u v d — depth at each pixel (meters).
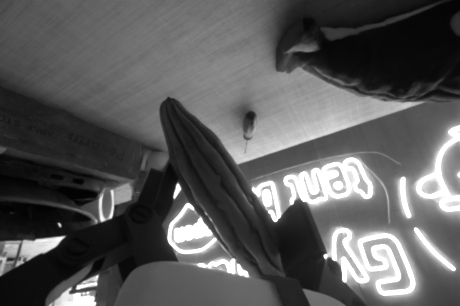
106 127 0.401
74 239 0.079
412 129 1.046
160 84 0.329
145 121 0.399
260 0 0.242
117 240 0.086
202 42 0.278
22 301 0.064
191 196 0.122
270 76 0.342
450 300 0.807
